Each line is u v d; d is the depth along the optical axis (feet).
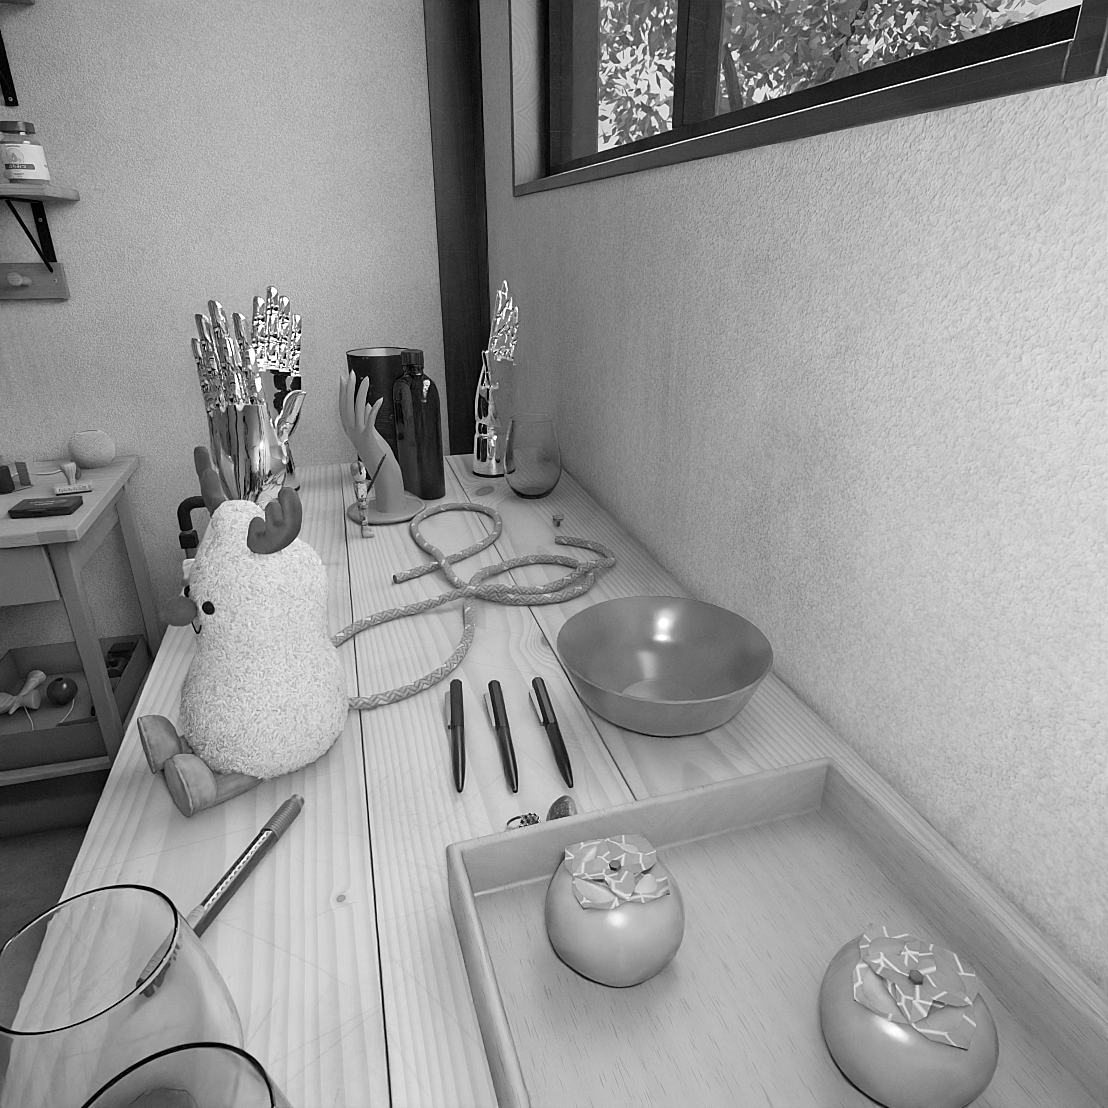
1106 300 1.175
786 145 1.923
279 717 1.699
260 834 1.581
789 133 1.873
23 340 5.252
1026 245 1.298
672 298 2.661
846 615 1.898
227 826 1.654
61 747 4.978
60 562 4.390
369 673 2.231
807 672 2.097
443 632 2.461
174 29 4.841
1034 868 1.426
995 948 1.241
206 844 1.605
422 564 2.971
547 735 1.952
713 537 2.559
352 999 1.278
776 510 2.159
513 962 1.313
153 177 5.104
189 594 1.707
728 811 1.581
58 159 4.928
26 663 5.931
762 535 2.248
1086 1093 1.108
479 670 2.245
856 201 1.696
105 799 1.734
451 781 1.788
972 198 1.394
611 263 3.191
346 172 5.404
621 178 2.985
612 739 1.936
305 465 6.102
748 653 2.029
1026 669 1.394
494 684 2.113
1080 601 1.274
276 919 1.428
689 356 2.583
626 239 3.005
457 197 5.650
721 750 1.894
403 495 3.468
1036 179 1.266
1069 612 1.296
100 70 4.817
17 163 4.524
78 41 4.734
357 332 5.830
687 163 2.444
